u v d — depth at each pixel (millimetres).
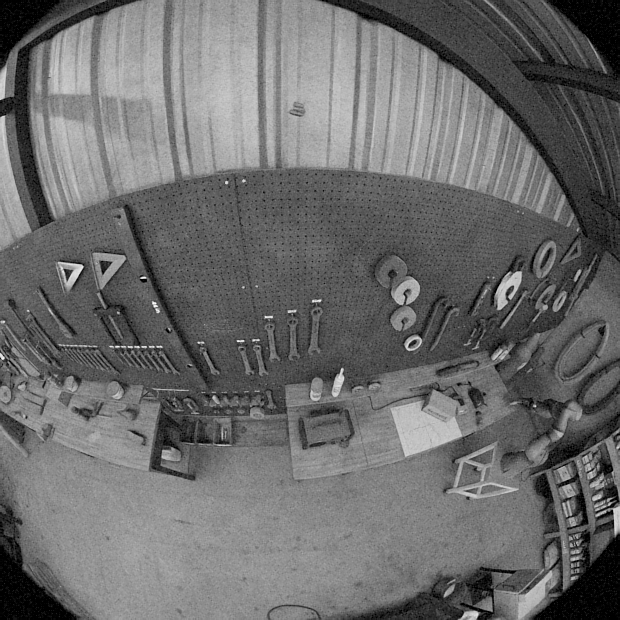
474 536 1067
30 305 683
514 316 1264
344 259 797
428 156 678
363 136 630
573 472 740
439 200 658
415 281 857
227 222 652
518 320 1321
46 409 1131
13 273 526
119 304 800
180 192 560
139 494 1440
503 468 1058
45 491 872
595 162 346
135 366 1124
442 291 971
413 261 833
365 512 1542
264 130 590
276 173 570
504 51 253
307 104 526
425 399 1559
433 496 1563
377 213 684
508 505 1196
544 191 723
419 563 1010
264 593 863
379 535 1337
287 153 632
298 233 709
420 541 1207
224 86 450
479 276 931
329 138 611
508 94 363
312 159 655
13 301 625
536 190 714
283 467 1920
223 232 672
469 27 209
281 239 717
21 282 577
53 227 493
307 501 1655
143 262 661
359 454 1289
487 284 944
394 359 1339
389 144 630
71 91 255
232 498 1628
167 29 253
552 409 949
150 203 560
